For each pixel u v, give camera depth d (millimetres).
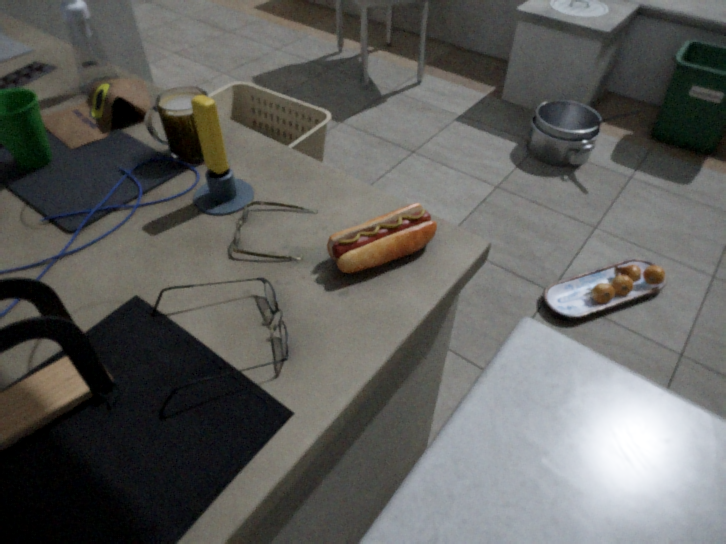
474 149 2538
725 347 1716
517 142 2588
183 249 707
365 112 2779
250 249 709
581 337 1737
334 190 805
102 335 602
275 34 3505
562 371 636
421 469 549
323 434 527
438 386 964
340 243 653
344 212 768
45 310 515
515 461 555
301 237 728
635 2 2643
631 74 2861
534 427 583
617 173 2410
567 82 2622
